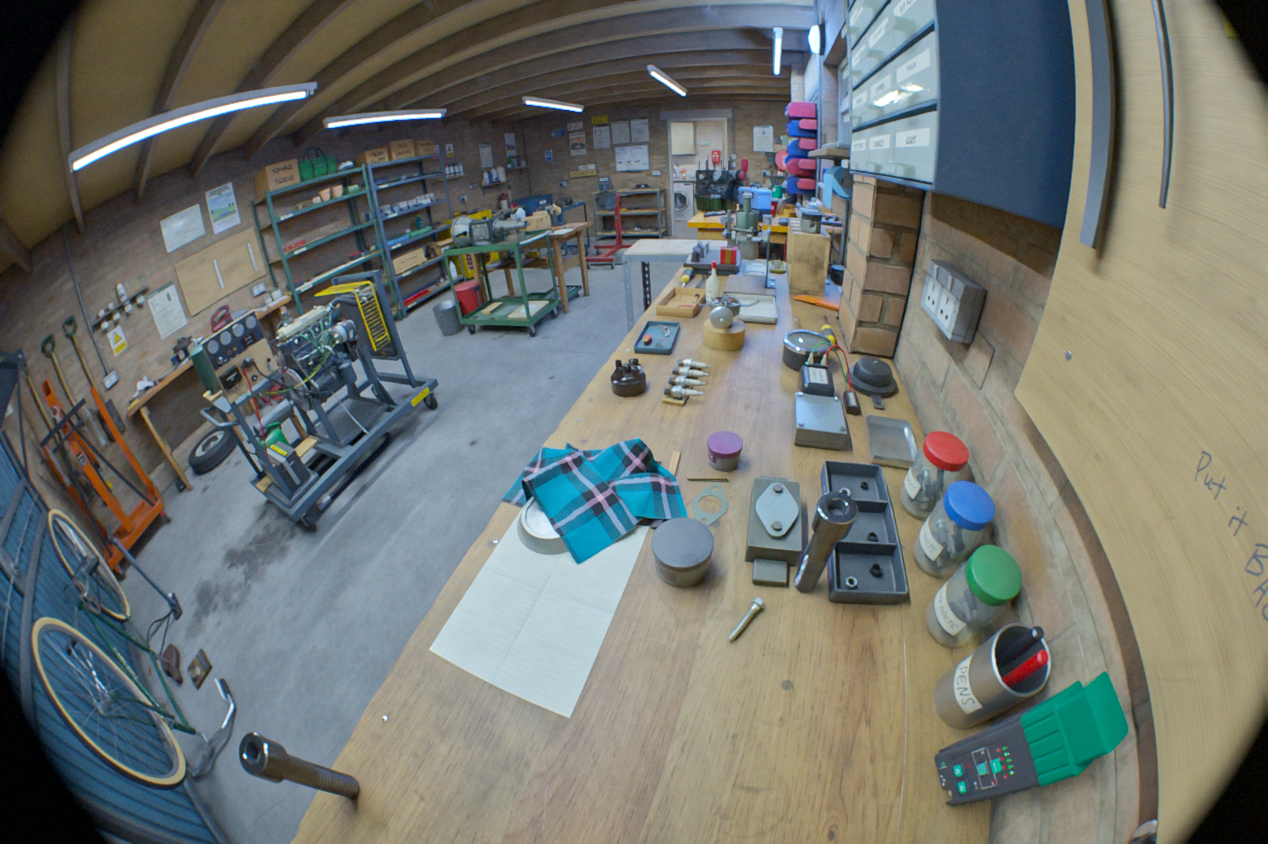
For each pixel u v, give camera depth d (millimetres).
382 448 2030
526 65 2657
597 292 4057
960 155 233
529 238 2845
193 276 1749
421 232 4034
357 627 1129
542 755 260
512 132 5704
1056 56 125
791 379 759
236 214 2021
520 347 3060
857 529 449
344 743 734
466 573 433
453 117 4150
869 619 349
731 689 311
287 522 1542
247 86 934
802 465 560
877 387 686
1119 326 145
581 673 332
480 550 463
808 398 639
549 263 3501
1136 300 124
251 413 2514
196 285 1800
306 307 3074
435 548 1486
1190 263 64
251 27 551
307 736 705
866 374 692
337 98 1999
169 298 1557
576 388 2489
